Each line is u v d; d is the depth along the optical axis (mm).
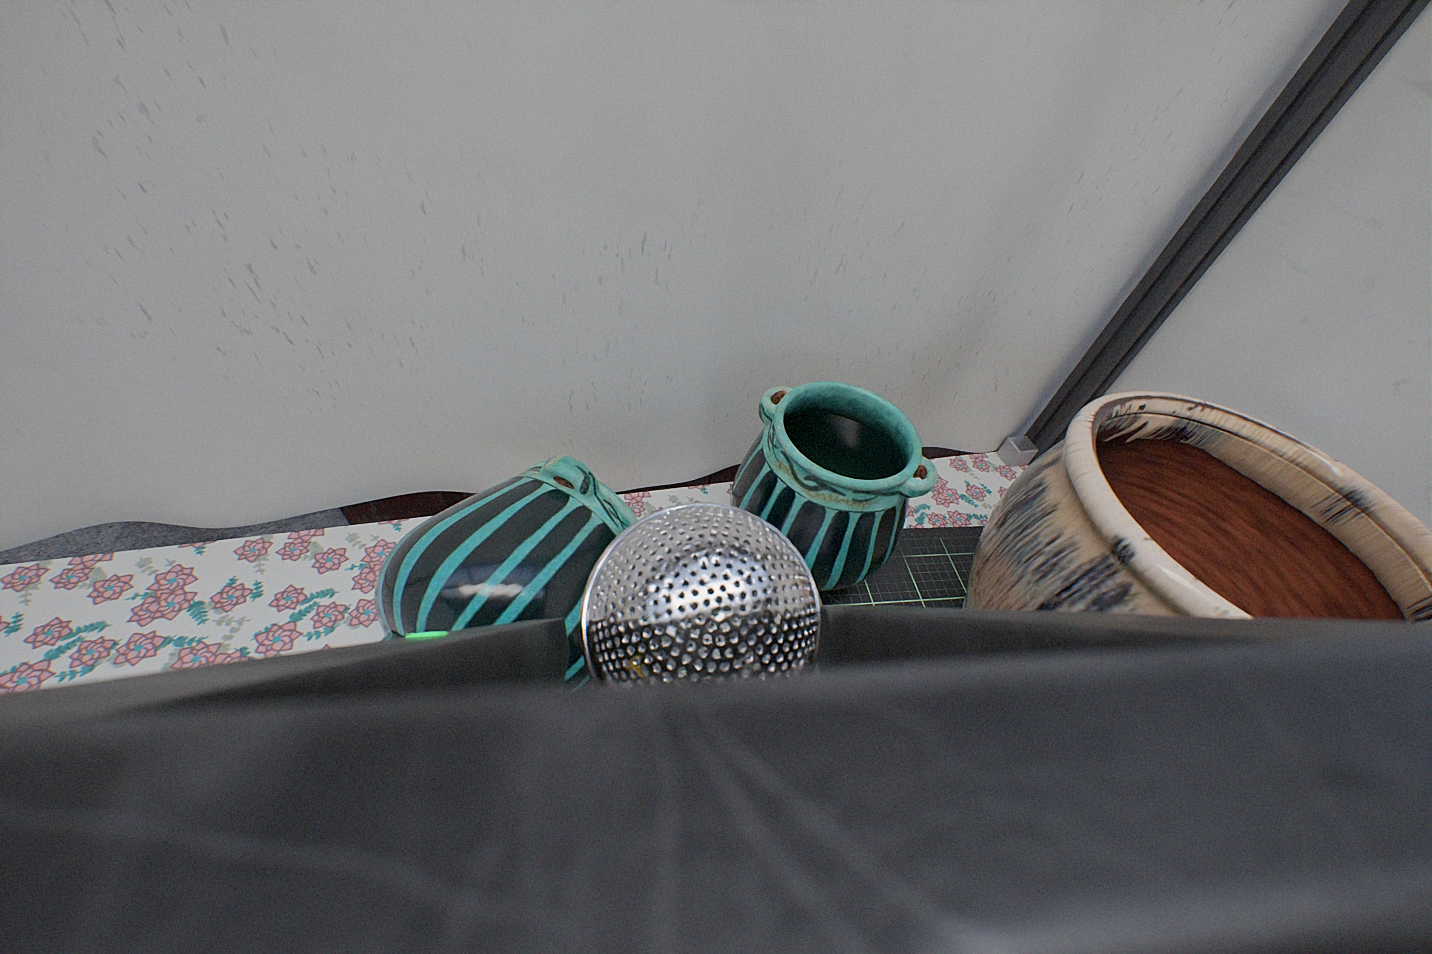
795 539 405
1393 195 391
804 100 337
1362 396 416
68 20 236
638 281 384
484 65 278
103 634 382
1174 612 286
